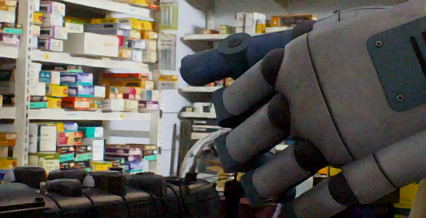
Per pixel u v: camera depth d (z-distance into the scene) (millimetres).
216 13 4319
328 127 342
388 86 335
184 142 4031
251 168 405
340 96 342
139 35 3324
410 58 335
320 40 354
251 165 398
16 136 2705
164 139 4026
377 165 339
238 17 3986
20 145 2703
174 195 661
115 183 601
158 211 632
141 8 3339
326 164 351
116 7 3191
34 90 2761
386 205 1232
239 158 386
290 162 357
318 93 345
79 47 2923
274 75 363
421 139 336
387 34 342
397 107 334
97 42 2972
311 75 349
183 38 4161
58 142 2841
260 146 373
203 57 398
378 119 337
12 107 2701
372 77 339
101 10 3389
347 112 340
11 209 485
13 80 2772
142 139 3862
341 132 341
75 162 2920
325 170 3758
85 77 2938
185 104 4191
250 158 384
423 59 333
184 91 4105
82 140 3044
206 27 4347
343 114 340
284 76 356
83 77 2929
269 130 362
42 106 2785
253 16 3935
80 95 2906
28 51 2710
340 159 345
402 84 334
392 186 342
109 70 3627
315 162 348
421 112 334
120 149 3227
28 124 2717
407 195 1273
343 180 345
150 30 3368
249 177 384
